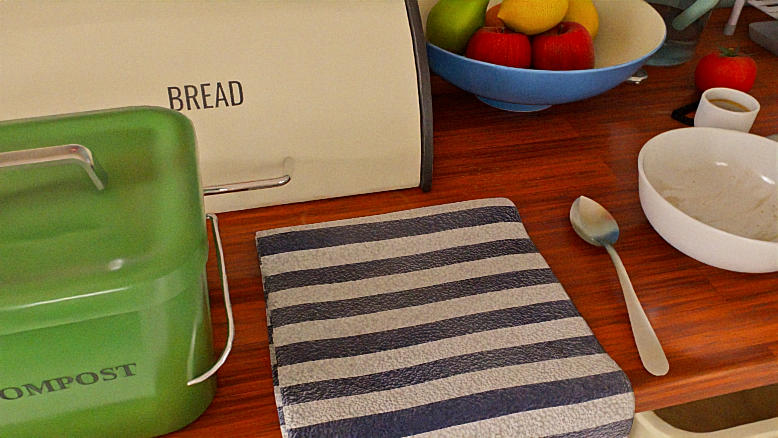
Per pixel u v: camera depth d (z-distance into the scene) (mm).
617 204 591
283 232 521
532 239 551
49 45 501
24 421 351
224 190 507
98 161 356
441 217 546
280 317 467
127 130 411
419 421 397
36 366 324
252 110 531
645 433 705
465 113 713
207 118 524
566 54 673
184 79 517
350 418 395
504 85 613
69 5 515
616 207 587
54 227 336
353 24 548
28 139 401
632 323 469
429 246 529
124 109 423
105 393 354
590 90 621
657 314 486
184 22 523
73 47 504
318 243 520
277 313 470
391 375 429
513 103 652
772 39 878
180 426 398
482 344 452
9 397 334
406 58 553
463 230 541
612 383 426
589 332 467
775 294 505
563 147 663
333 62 541
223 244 538
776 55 845
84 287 298
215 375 413
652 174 568
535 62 693
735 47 862
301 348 445
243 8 536
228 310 387
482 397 410
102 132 408
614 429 429
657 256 537
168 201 352
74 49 504
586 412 417
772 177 562
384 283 498
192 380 378
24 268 312
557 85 603
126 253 322
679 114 704
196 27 524
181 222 335
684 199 577
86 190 361
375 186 585
